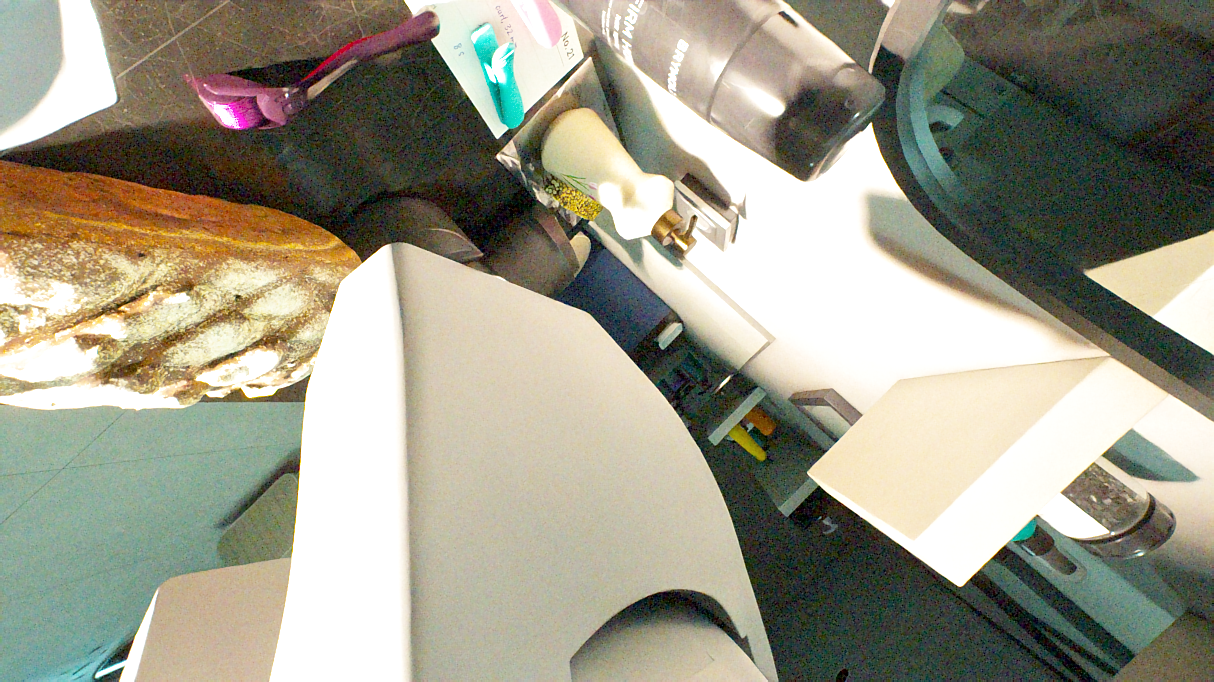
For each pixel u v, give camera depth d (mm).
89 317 201
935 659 2217
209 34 235
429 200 417
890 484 354
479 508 58
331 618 53
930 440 359
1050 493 266
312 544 60
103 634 2114
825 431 1148
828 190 355
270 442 1941
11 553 1464
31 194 203
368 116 320
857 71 170
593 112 466
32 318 185
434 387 64
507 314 95
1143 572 476
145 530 1796
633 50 203
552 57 400
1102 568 547
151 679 93
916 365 484
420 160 379
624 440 92
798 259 503
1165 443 300
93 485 1478
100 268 195
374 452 59
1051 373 302
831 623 3063
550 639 58
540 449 72
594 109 495
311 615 55
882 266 382
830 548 3729
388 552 50
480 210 479
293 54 264
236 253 238
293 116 259
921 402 436
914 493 316
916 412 426
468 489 58
